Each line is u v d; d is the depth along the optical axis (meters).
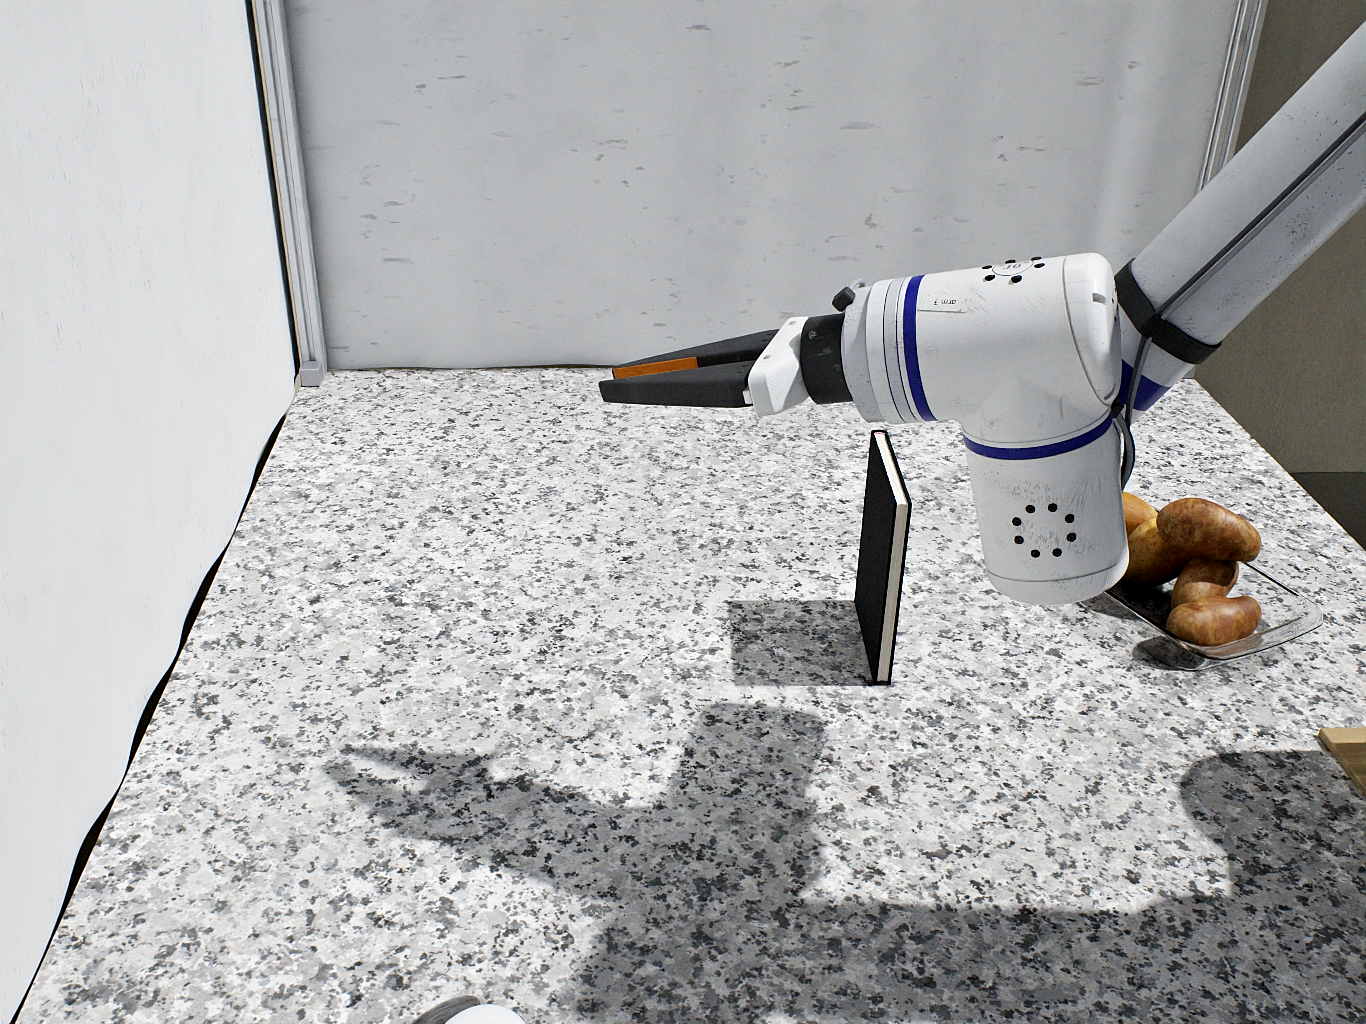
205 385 1.418
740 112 1.798
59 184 1.040
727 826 1.115
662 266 1.885
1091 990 0.973
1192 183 1.890
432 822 1.111
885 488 1.236
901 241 1.894
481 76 1.745
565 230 1.862
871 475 1.314
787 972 0.981
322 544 1.499
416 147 1.786
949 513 1.593
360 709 1.241
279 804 1.126
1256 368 2.482
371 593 1.413
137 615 1.215
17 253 0.966
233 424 1.535
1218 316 0.932
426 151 1.787
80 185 1.079
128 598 1.194
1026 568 0.911
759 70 1.772
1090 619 1.400
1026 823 1.126
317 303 1.853
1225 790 1.168
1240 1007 0.962
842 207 1.870
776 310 1.935
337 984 0.963
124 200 1.207
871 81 1.787
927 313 0.863
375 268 1.864
